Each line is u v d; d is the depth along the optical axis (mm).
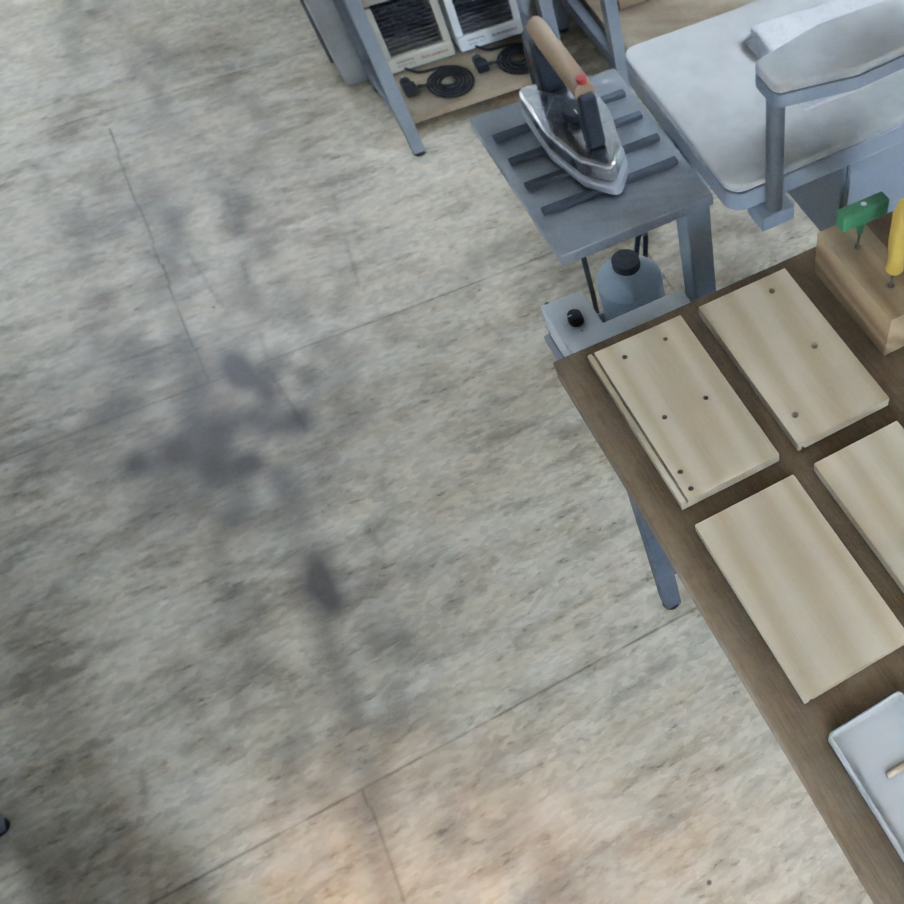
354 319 2235
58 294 2257
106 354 2167
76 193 2430
